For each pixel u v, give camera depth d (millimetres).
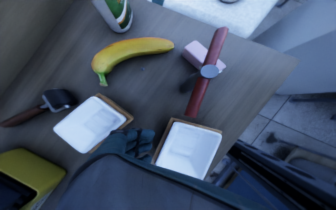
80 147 138
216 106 175
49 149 189
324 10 441
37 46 194
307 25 476
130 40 145
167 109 179
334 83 599
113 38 188
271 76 171
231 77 175
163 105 180
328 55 454
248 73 173
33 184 145
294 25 554
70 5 194
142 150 96
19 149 183
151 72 182
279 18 998
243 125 172
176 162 145
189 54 157
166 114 179
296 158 826
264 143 979
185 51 159
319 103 961
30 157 178
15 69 190
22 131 193
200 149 144
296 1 998
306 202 214
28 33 175
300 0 992
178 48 181
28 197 160
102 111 159
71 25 193
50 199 187
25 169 158
